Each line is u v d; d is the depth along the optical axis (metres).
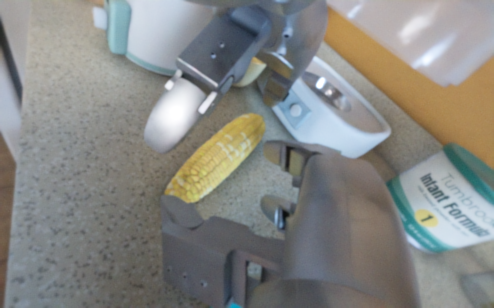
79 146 0.195
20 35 0.377
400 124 0.469
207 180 0.191
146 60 0.291
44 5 0.303
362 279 0.051
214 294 0.082
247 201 0.240
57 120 0.201
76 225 0.156
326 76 0.468
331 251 0.059
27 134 0.181
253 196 0.249
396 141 0.477
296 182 0.101
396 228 0.063
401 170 0.474
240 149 0.232
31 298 0.124
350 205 0.070
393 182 0.364
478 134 0.391
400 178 0.355
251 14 0.118
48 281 0.132
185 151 0.247
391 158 0.488
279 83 0.199
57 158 0.180
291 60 0.143
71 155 0.186
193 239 0.085
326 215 0.069
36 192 0.158
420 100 0.453
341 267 0.054
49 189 0.163
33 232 0.143
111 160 0.200
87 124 0.213
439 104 0.430
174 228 0.093
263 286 0.050
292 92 0.347
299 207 0.079
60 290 0.131
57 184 0.167
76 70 0.252
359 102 0.444
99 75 0.263
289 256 0.063
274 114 0.401
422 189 0.311
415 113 0.462
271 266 0.075
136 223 0.175
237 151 0.227
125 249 0.160
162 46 0.278
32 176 0.163
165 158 0.228
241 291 0.083
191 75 0.107
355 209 0.068
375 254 0.057
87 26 0.317
